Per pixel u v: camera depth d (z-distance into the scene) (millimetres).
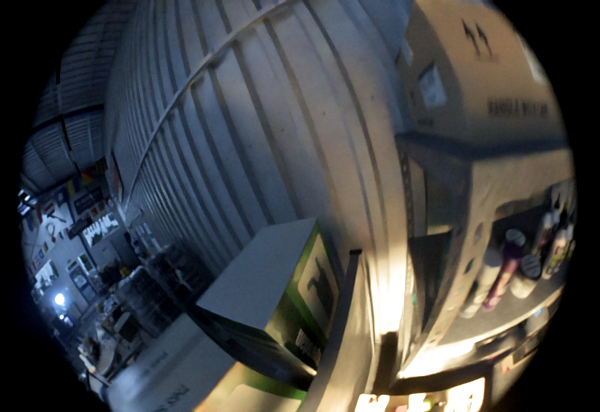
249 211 990
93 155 3192
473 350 238
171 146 1058
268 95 631
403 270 752
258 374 205
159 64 740
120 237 5948
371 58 418
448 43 78
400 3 213
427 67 159
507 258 139
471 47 59
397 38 332
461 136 149
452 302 148
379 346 1150
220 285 397
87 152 2806
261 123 676
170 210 1521
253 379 192
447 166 145
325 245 616
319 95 561
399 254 723
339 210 743
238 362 184
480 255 109
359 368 520
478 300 184
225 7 425
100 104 1750
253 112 660
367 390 762
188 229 1513
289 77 541
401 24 288
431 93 193
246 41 525
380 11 287
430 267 432
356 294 509
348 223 765
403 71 290
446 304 153
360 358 537
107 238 5140
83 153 2609
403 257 721
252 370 198
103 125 2303
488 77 67
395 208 641
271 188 848
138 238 3850
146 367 136
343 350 333
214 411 102
